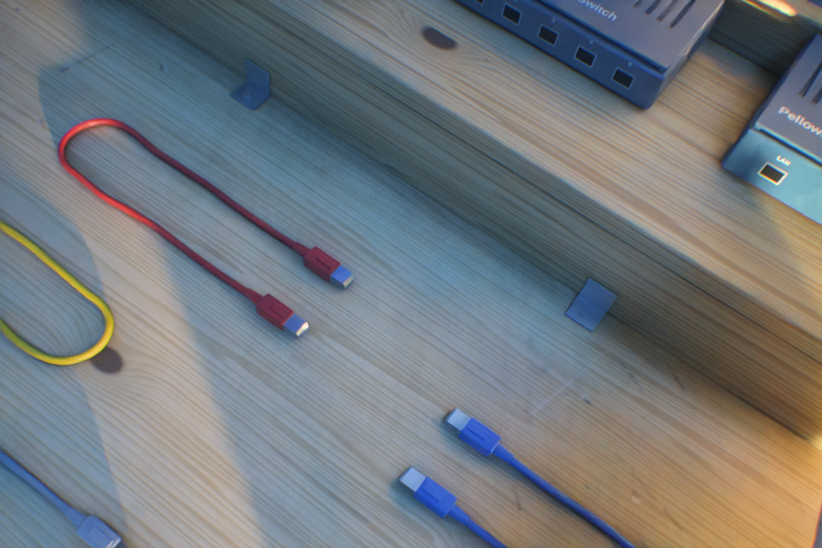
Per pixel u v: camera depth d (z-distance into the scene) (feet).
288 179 1.820
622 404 1.646
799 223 1.533
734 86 1.689
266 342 1.624
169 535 1.427
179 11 1.900
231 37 1.846
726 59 1.725
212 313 1.641
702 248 1.480
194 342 1.607
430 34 1.663
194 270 1.683
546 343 1.693
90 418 1.511
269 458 1.512
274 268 1.707
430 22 1.680
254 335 1.628
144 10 1.994
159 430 1.515
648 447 1.607
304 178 1.826
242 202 1.777
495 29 1.691
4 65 1.884
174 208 1.750
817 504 1.590
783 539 1.548
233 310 1.650
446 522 1.492
